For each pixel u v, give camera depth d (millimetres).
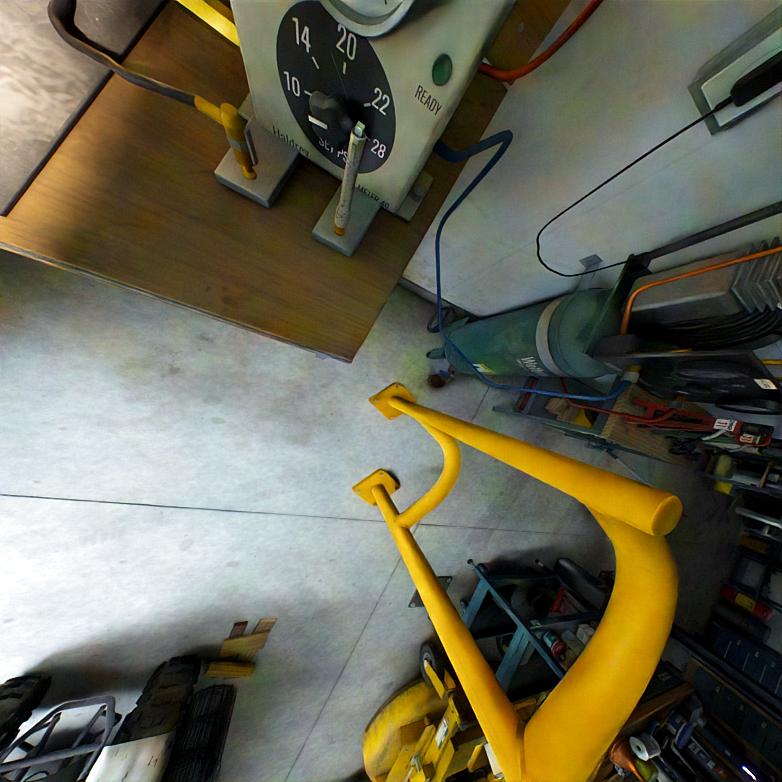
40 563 860
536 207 592
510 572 1841
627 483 317
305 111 232
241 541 1100
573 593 1658
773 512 3758
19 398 793
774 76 280
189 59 245
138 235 247
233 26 208
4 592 835
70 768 682
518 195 576
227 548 1082
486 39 156
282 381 1082
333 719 1405
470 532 1632
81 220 231
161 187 249
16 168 210
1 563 824
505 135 321
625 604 436
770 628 3497
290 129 255
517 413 1383
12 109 205
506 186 564
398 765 1297
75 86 217
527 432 1722
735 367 344
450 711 1275
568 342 614
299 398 1118
